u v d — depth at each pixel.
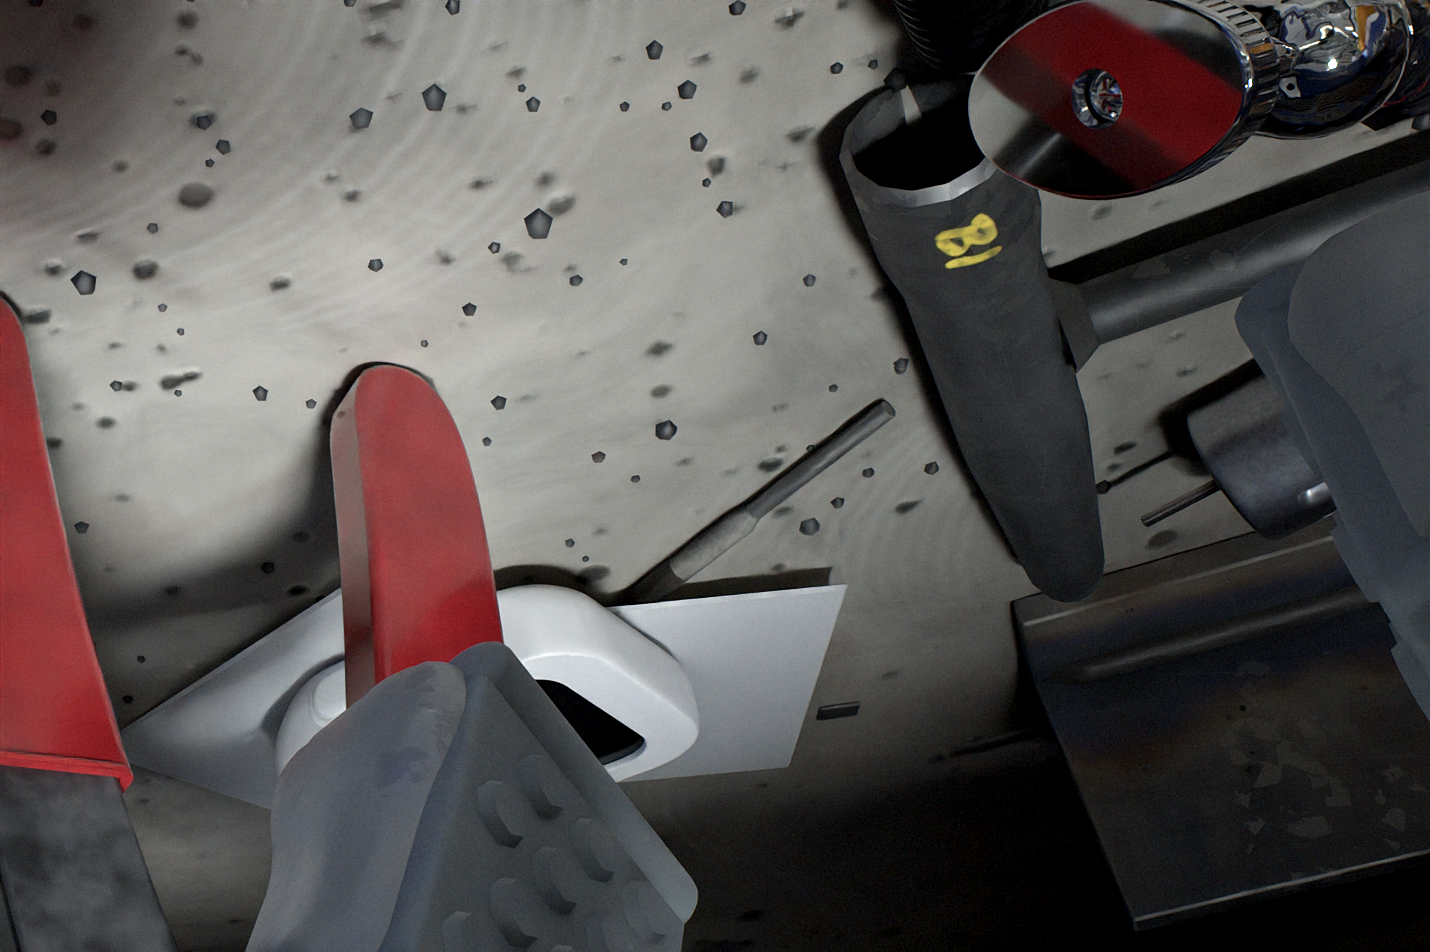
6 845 0.234
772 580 0.362
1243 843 0.353
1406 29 0.219
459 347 0.305
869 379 0.318
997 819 0.443
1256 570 0.358
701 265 0.294
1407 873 0.444
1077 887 0.474
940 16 0.234
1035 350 0.286
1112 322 0.288
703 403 0.320
